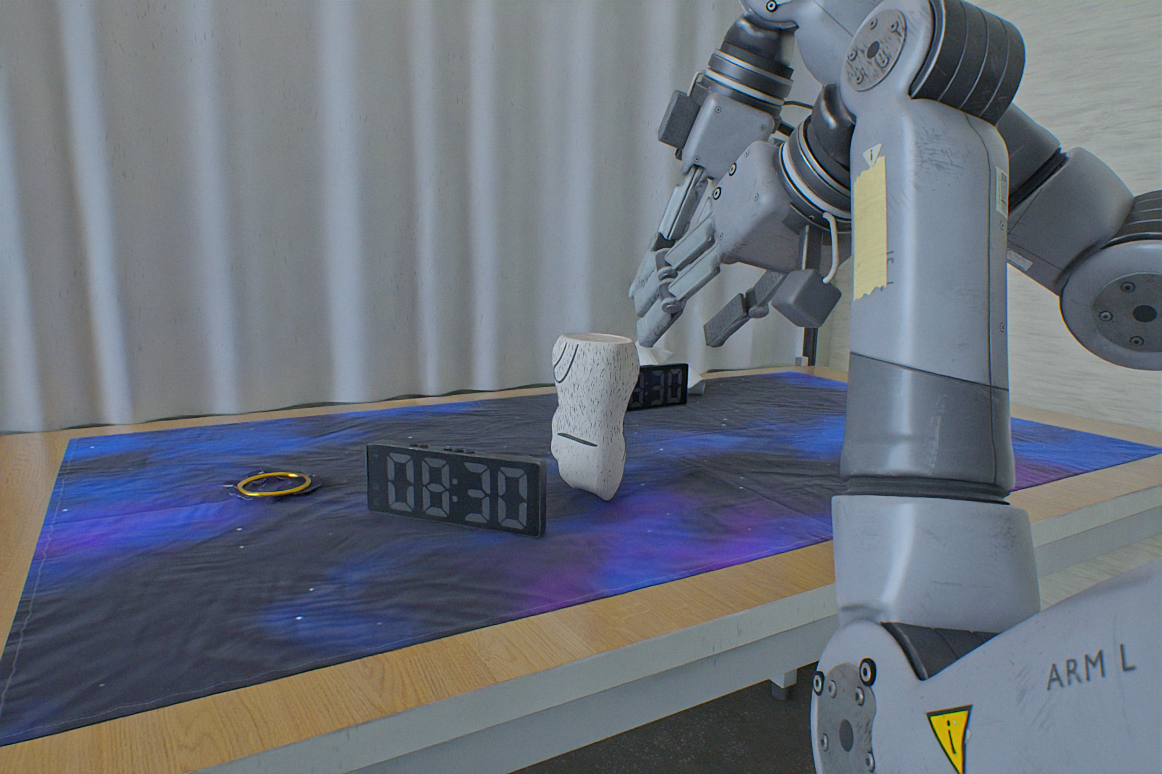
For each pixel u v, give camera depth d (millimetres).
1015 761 208
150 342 952
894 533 302
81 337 921
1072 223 453
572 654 430
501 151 1142
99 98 869
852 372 348
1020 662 214
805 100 1443
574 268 1239
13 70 829
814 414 1063
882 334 331
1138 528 783
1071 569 1240
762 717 1547
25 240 859
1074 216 452
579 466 674
